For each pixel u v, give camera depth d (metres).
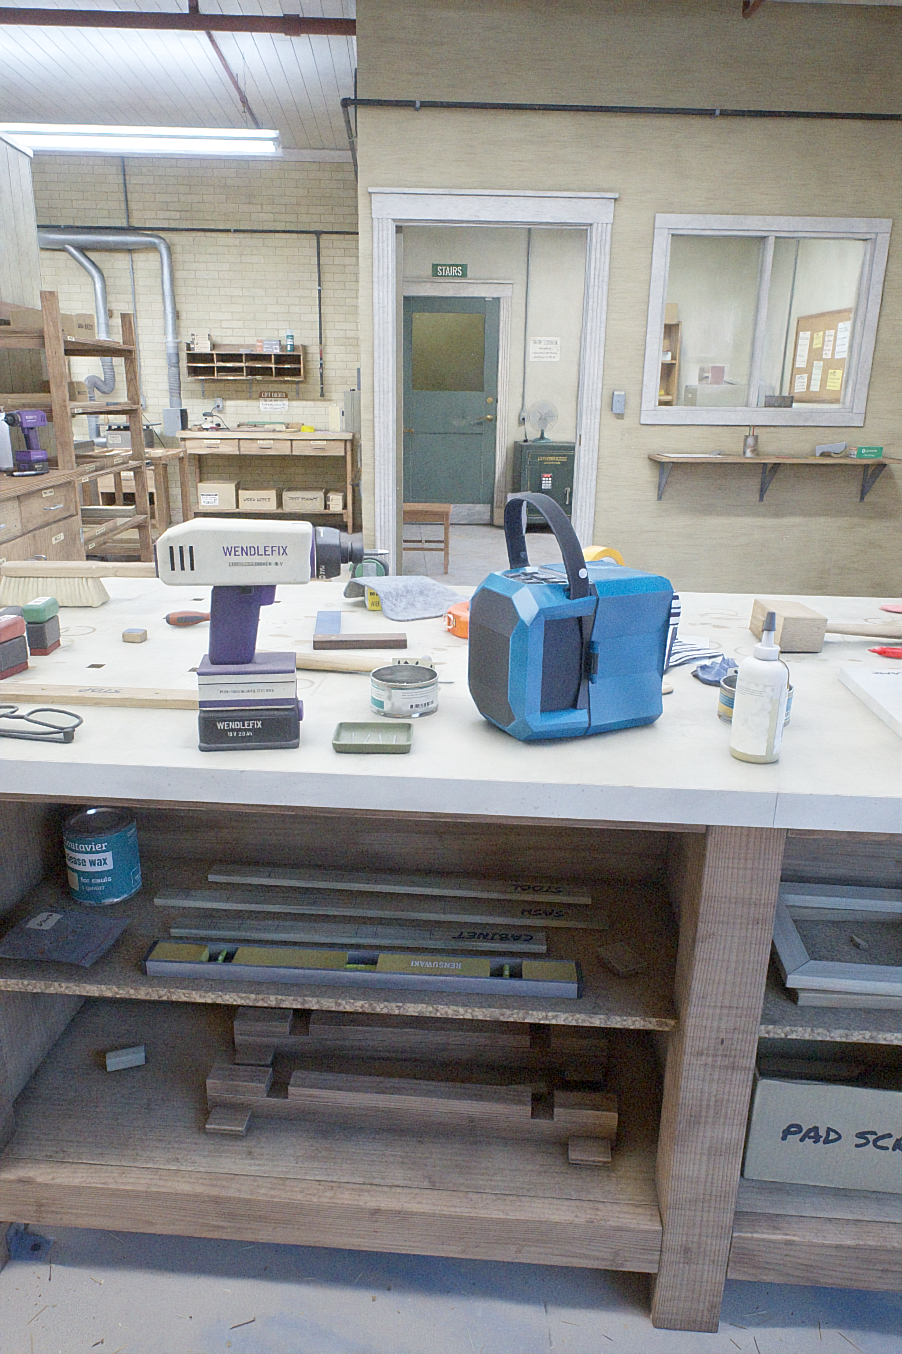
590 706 1.074
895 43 4.486
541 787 0.965
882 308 4.848
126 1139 1.376
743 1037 1.140
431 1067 1.530
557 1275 1.369
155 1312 1.307
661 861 1.518
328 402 8.580
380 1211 1.268
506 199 4.593
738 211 4.677
